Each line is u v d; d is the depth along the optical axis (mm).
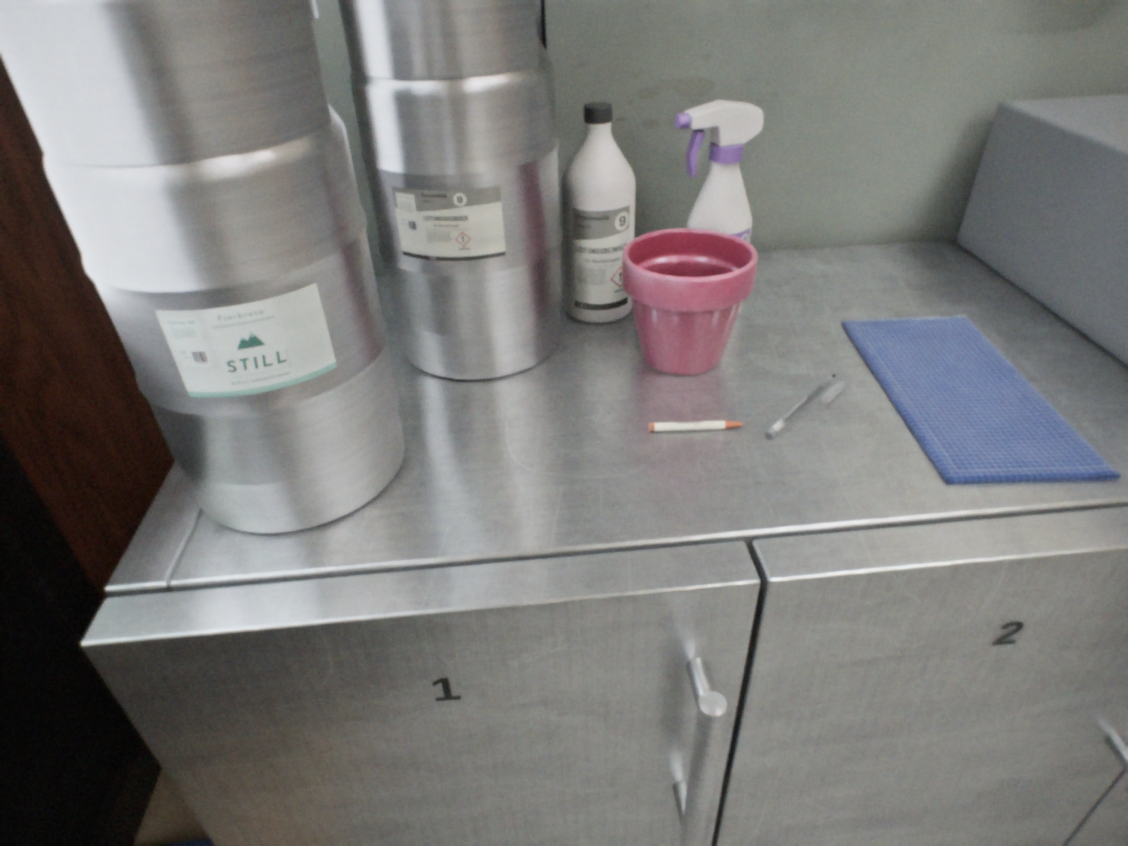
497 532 608
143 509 1050
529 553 590
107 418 956
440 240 702
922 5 913
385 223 727
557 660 594
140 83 407
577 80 926
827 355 825
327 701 597
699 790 619
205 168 440
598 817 754
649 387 782
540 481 660
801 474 657
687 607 570
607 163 801
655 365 805
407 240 715
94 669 1126
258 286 486
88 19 387
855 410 736
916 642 626
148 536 617
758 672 630
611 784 717
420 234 704
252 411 533
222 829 698
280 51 443
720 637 596
